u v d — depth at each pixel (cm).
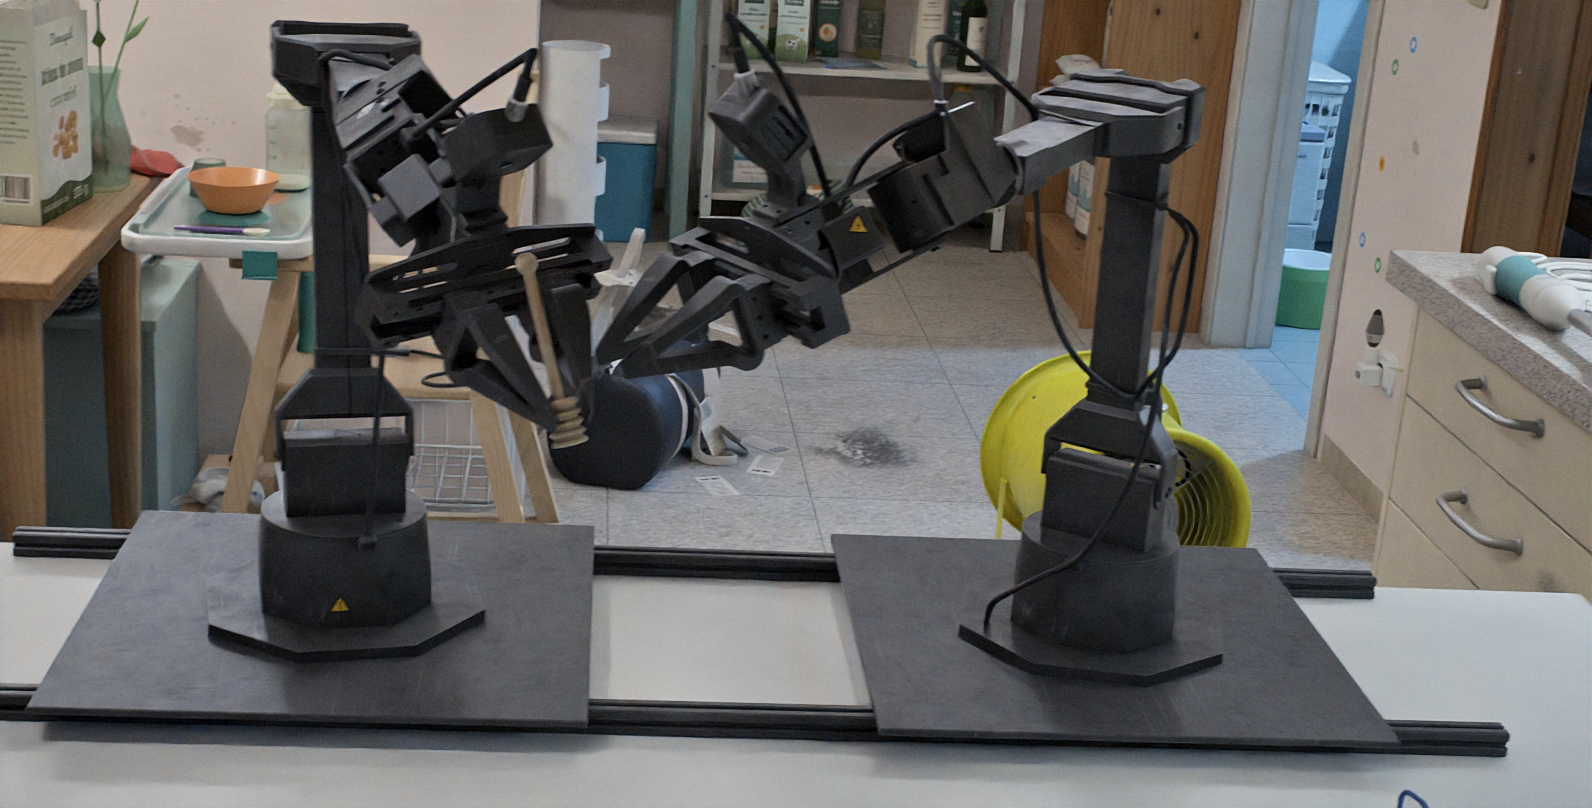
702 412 435.2
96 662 154.9
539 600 170.9
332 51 143.7
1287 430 492.2
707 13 645.4
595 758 151.7
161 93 383.7
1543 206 393.4
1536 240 395.4
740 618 176.8
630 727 155.0
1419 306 267.7
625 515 412.4
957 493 436.8
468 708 151.9
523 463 343.1
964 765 154.4
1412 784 156.3
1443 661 178.1
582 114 391.5
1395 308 431.3
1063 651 166.1
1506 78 385.3
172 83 383.4
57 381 359.0
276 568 161.2
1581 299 230.7
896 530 414.5
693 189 662.3
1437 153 413.0
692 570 184.0
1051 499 170.2
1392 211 434.9
